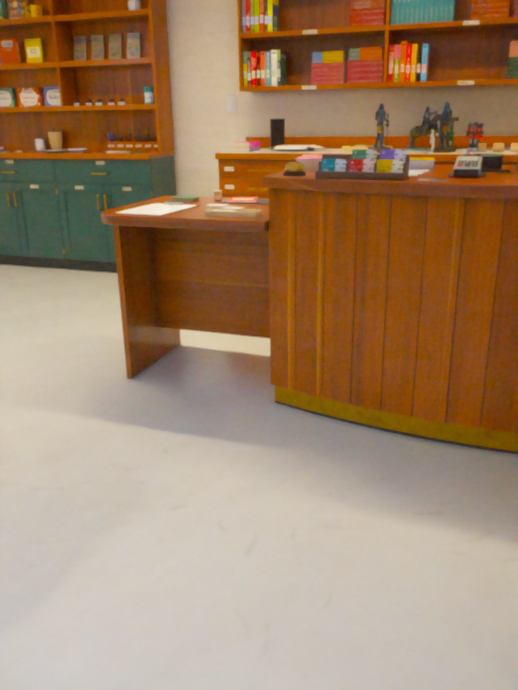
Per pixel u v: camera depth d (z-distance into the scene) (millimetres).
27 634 1499
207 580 1665
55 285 4614
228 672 1389
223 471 2173
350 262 2237
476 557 1735
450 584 1638
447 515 1918
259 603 1584
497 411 2171
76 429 2481
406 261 2138
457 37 3978
